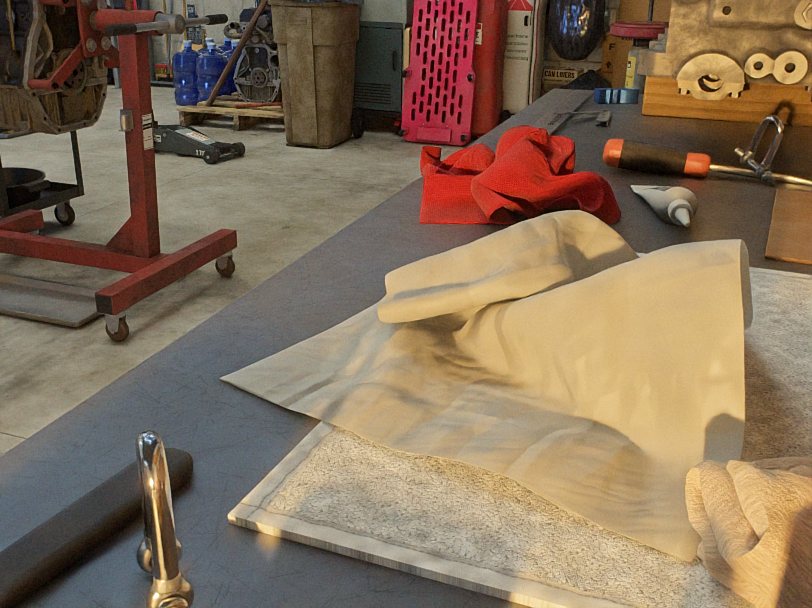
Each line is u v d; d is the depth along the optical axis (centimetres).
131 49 259.2
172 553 27.7
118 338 262.2
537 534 32.7
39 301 292.3
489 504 34.5
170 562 27.8
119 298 256.6
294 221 385.9
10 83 263.1
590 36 544.2
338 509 34.0
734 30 91.0
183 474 35.9
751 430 40.2
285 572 31.1
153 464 26.8
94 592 30.0
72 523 32.3
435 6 533.9
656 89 123.1
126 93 265.3
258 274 320.8
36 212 333.8
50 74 263.7
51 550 30.8
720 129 115.4
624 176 89.4
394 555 31.4
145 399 43.1
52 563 30.4
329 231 372.4
